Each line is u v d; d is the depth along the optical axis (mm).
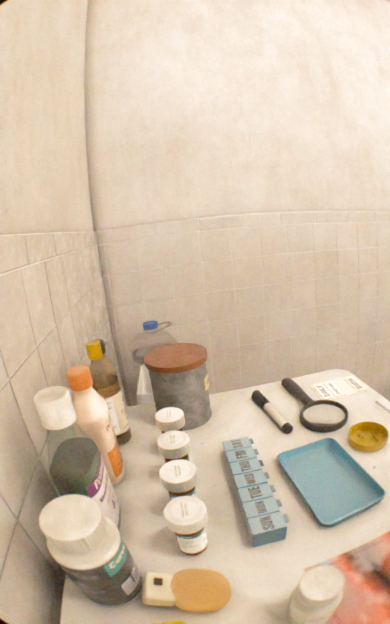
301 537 283
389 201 1218
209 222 1118
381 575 198
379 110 1107
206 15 901
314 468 390
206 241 1133
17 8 257
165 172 1061
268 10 920
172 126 1021
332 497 330
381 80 1068
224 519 330
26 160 425
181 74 970
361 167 1162
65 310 587
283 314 1246
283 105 1055
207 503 360
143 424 555
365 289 1285
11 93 329
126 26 871
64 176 678
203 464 438
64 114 658
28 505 265
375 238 1237
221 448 471
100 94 944
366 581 198
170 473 331
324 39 986
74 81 744
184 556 278
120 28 870
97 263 1023
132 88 958
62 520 199
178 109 1007
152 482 406
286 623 176
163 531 317
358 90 1072
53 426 270
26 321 387
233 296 1197
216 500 363
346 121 1103
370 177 1179
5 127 330
